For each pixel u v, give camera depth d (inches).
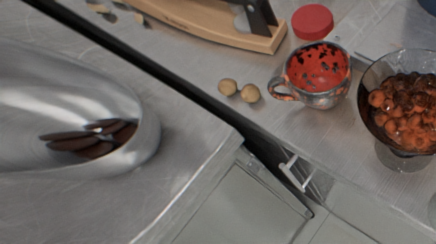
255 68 17.16
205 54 17.68
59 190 14.62
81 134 14.47
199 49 17.82
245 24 17.08
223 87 15.51
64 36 17.54
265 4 15.60
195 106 16.32
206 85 16.83
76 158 15.01
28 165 14.21
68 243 13.76
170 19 17.65
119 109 15.46
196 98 24.19
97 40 26.71
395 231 22.94
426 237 18.04
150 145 13.64
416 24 16.26
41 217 14.21
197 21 17.23
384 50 15.58
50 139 14.26
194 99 25.38
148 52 17.63
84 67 13.79
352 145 15.17
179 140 15.55
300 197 50.27
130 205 14.29
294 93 13.63
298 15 17.72
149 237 14.27
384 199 14.09
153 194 14.47
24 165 14.17
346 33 16.41
